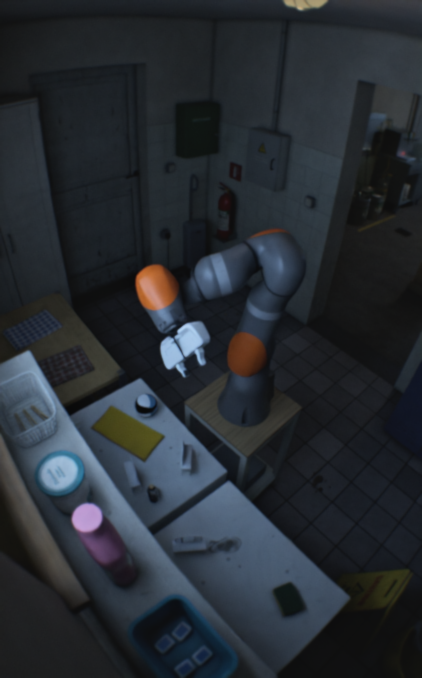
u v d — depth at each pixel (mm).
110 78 2583
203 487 1329
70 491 703
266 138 2700
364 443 2489
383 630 1565
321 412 2681
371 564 1855
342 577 1771
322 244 2895
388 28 1686
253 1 1472
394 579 1329
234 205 3472
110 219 3336
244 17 2338
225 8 1840
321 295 3305
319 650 1504
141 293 1138
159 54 2541
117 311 3397
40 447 907
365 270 4238
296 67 2345
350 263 4331
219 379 1829
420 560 1856
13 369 1098
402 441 2382
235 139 3100
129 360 2951
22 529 516
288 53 2331
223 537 1190
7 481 574
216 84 2968
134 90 2762
